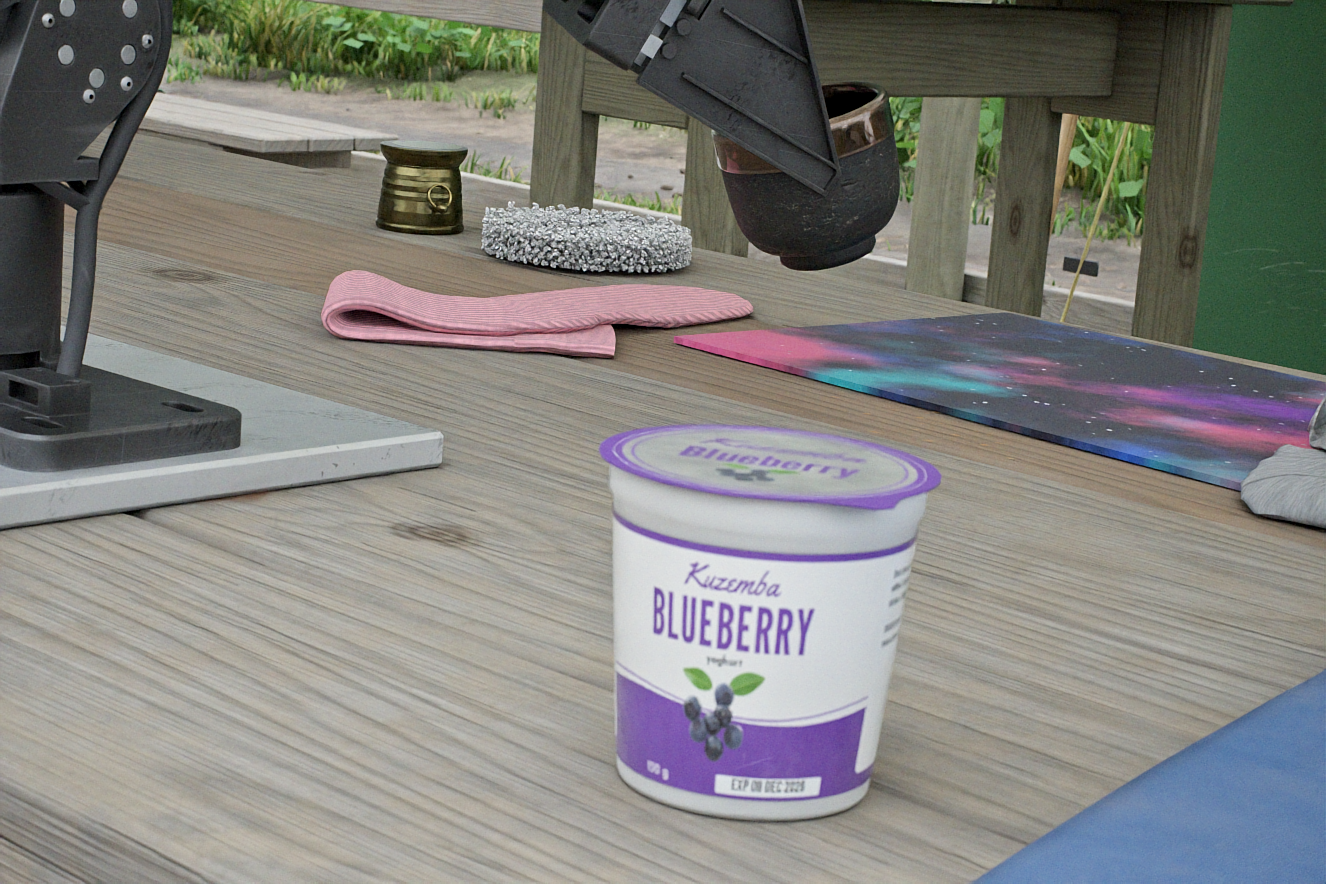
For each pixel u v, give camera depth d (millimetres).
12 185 793
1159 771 552
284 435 789
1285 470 876
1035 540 781
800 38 933
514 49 10576
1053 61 2390
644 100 2052
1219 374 1080
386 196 1333
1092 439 923
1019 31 2349
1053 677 642
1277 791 544
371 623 642
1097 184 8062
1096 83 2440
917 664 644
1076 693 630
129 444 737
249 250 1230
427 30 10623
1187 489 869
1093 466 894
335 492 772
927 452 895
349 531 728
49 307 790
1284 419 991
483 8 4804
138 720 557
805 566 510
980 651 659
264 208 1386
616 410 925
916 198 4062
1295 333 2869
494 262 1254
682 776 525
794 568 509
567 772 546
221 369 945
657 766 528
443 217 1331
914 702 613
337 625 638
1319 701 611
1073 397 1001
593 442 869
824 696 520
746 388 985
